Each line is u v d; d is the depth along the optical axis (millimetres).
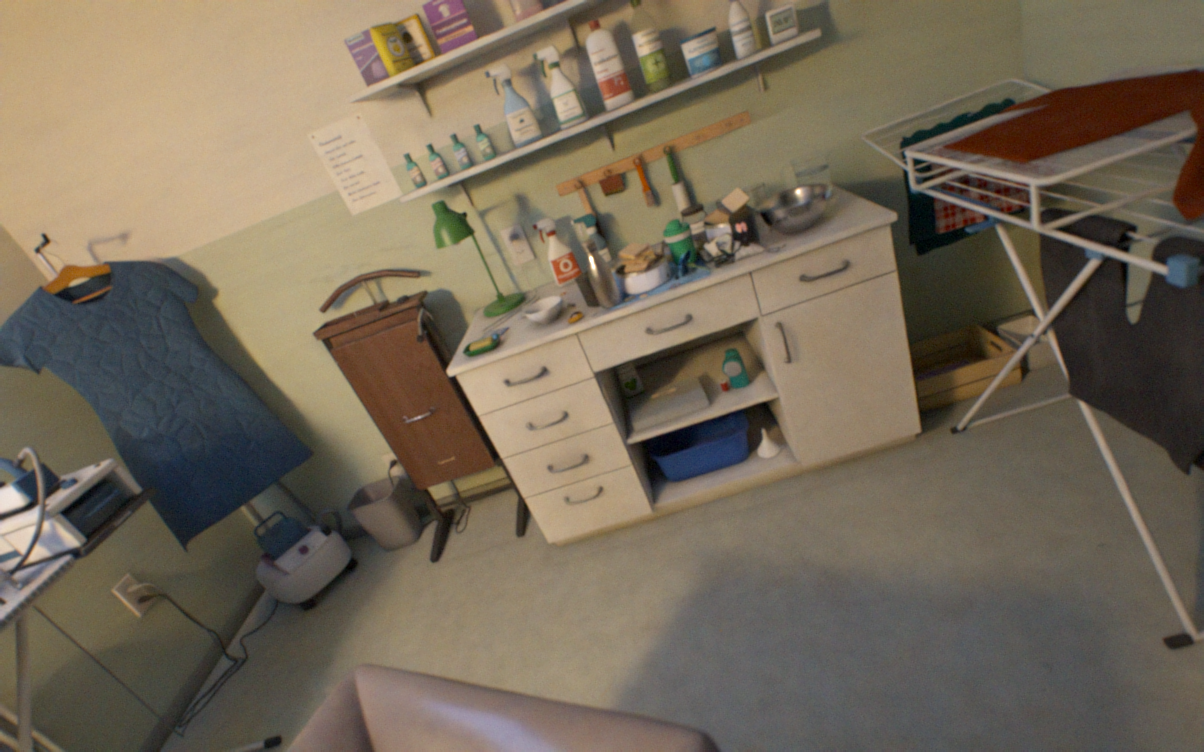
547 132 2129
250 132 2108
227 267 2327
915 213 2061
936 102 2113
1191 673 1260
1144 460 1745
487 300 2413
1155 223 1748
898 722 1378
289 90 2050
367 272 2349
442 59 1809
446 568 2481
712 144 2160
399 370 2299
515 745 855
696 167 2195
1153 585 1439
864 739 1373
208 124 2093
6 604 1435
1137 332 1141
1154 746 1179
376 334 2231
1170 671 1276
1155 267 998
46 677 1908
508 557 2399
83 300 2036
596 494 2106
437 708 950
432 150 1992
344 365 2284
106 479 1776
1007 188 1886
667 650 1763
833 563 1820
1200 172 1118
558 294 2189
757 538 2016
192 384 2261
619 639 1859
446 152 2152
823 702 1476
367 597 2501
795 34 1849
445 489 2840
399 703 990
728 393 2097
